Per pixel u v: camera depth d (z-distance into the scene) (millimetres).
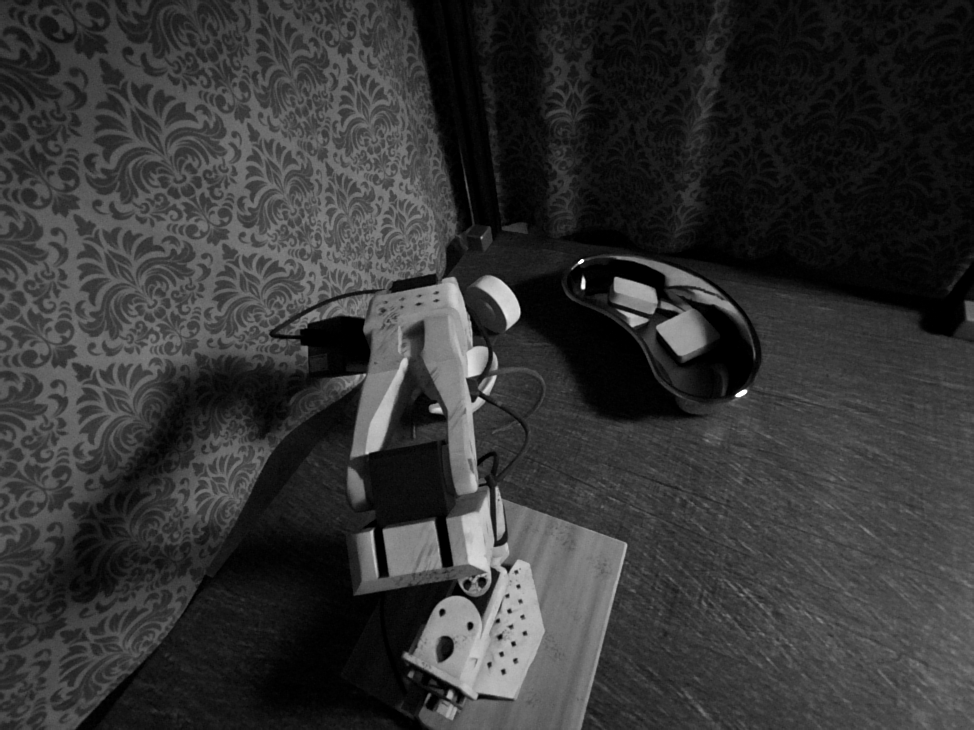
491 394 539
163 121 333
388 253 596
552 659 351
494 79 594
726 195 591
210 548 454
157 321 382
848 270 1543
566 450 479
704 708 332
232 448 473
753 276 599
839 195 522
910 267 537
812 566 379
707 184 583
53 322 310
